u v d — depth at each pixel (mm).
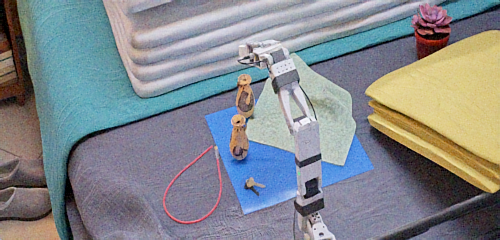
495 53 2229
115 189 2062
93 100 2290
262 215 2038
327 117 2242
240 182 2111
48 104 2425
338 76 2364
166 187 2109
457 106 2007
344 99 2287
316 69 2387
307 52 2411
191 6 2275
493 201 1814
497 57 2205
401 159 2142
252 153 2175
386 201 2051
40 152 3209
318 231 1893
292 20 2366
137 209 2016
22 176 3057
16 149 3225
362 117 2250
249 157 2167
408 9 2482
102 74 2372
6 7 3137
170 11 2262
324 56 2404
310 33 2400
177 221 2030
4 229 2956
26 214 2962
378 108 2164
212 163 2159
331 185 2094
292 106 2282
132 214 2021
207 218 2038
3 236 2935
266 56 1901
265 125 2237
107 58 2421
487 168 1834
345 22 2431
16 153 3210
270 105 2287
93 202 2099
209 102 2312
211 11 2256
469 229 1981
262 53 1922
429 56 2271
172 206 2066
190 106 2304
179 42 2247
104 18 2550
